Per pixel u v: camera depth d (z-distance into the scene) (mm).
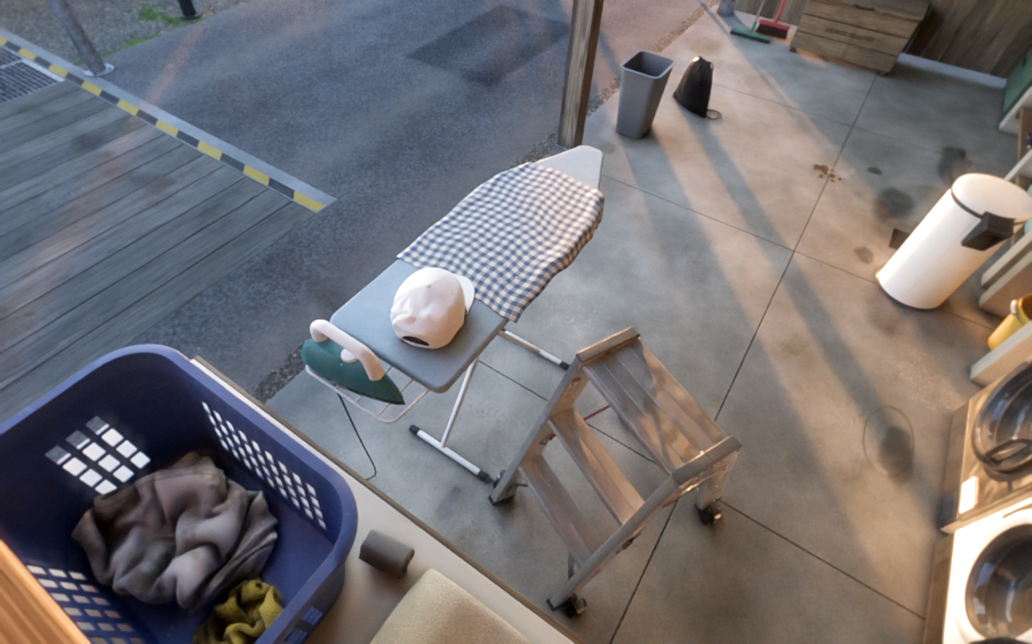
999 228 2115
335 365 1177
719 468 1336
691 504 1940
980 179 2278
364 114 3607
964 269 2364
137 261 2653
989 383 2294
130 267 2625
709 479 1394
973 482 1832
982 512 1736
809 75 4174
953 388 2305
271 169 3176
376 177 3157
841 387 2291
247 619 867
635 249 2814
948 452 2087
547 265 1456
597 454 1483
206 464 983
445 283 1264
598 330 2452
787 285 2677
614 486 1425
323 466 775
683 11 4943
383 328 1305
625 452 2064
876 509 1950
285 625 645
